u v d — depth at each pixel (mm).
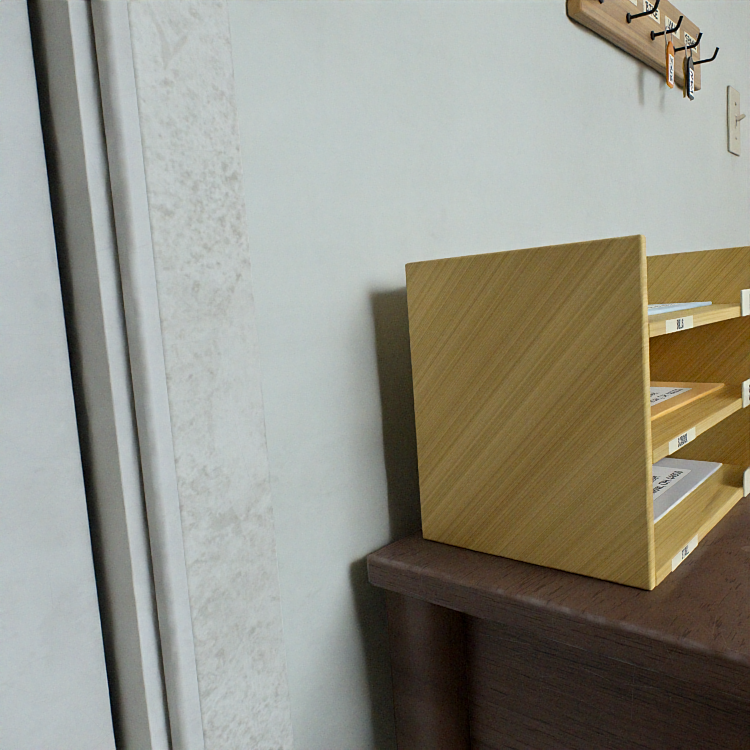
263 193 399
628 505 366
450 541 452
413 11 503
